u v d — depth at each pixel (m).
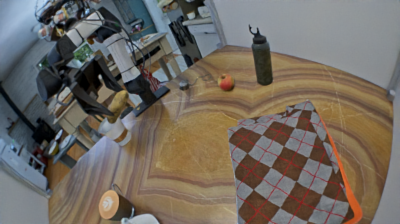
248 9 0.584
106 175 0.466
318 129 0.299
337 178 0.214
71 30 0.284
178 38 1.757
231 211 0.285
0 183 0.184
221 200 0.310
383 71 0.275
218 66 0.711
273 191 0.263
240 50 0.763
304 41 0.496
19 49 1.439
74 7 2.334
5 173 0.245
